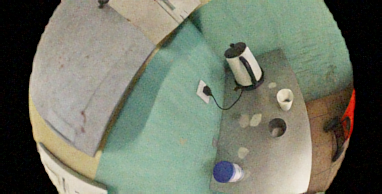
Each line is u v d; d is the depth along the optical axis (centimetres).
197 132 44.1
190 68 49.2
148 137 28.8
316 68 52.3
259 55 64.9
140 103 29.2
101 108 14.3
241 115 52.7
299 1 24.9
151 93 32.5
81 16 10.7
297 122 32.1
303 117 30.9
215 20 56.7
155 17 26.6
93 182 13.5
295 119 33.3
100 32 14.8
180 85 42.4
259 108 47.9
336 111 47.0
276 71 50.5
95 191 11.8
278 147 33.1
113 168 19.4
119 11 24.8
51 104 7.3
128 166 22.4
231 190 34.7
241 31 57.9
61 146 11.0
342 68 28.9
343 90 40.1
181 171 33.9
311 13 25.1
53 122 7.1
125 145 23.5
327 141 46.4
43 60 5.0
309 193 31.1
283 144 32.3
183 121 39.8
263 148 37.2
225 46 69.9
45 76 6.1
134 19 27.5
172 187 29.5
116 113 23.7
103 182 16.1
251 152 39.6
